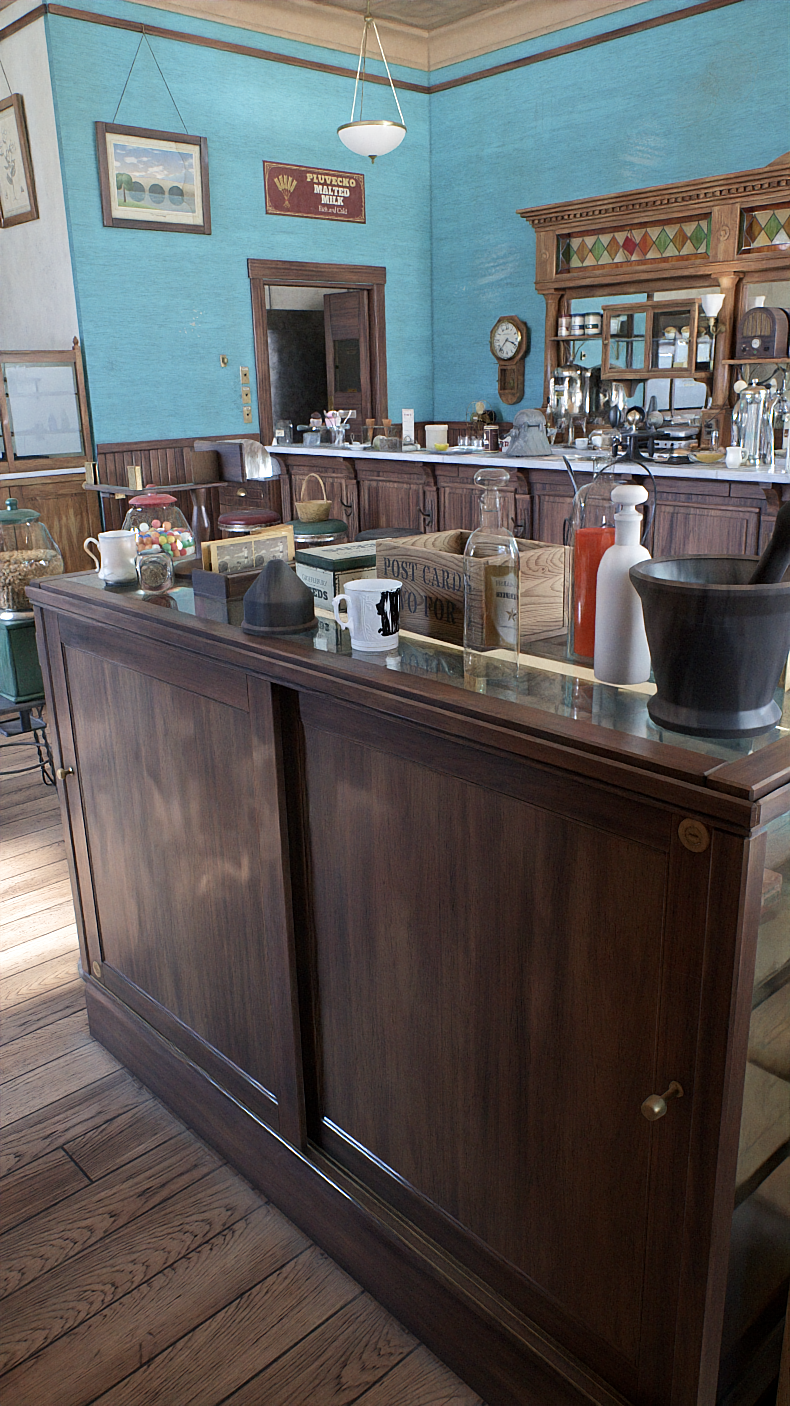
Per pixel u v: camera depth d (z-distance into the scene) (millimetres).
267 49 6913
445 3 6951
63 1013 2478
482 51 7436
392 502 5195
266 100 6986
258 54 6849
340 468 5430
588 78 6886
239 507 6060
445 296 8234
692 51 6330
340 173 7500
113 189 6383
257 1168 1904
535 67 7164
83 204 6300
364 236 7766
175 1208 1886
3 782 3925
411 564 1528
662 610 1070
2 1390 1554
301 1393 1537
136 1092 2196
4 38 6346
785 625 1049
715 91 6281
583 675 1605
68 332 6605
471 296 8039
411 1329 1627
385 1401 1522
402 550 1539
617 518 1235
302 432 9346
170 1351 1609
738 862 985
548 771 1135
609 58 6743
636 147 6743
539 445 4546
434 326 8392
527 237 7530
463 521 4862
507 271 7731
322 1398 1529
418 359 8380
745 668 1057
